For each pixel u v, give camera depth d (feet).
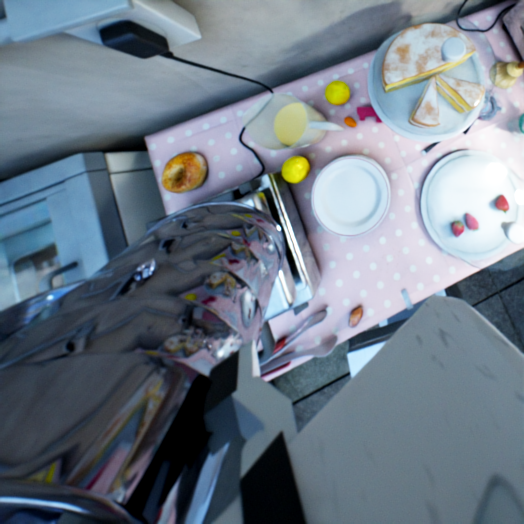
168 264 0.333
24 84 0.892
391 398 0.193
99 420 0.184
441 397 0.191
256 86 1.735
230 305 0.333
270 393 0.222
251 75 1.545
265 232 0.519
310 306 1.491
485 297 3.867
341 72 1.738
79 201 1.268
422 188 1.647
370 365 0.220
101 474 0.167
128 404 0.199
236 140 1.617
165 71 1.153
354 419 0.182
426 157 1.681
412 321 0.259
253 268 0.418
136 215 1.449
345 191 1.440
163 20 0.745
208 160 1.586
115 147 1.751
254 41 1.213
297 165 1.402
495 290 3.892
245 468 0.176
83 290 0.290
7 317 0.351
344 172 1.458
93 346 0.223
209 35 1.041
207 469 0.223
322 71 1.731
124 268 0.318
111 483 0.167
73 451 0.167
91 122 1.313
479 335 0.230
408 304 1.520
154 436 0.197
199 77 1.322
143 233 1.447
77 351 0.216
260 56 1.371
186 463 0.205
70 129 1.295
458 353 0.221
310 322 1.419
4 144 1.186
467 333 0.236
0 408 0.175
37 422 0.172
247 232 0.472
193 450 0.214
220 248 0.398
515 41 1.770
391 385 0.202
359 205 1.433
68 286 0.399
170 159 1.481
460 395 0.191
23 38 0.565
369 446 0.168
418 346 0.231
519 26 1.672
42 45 0.775
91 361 0.211
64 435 0.171
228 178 1.576
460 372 0.207
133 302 0.271
